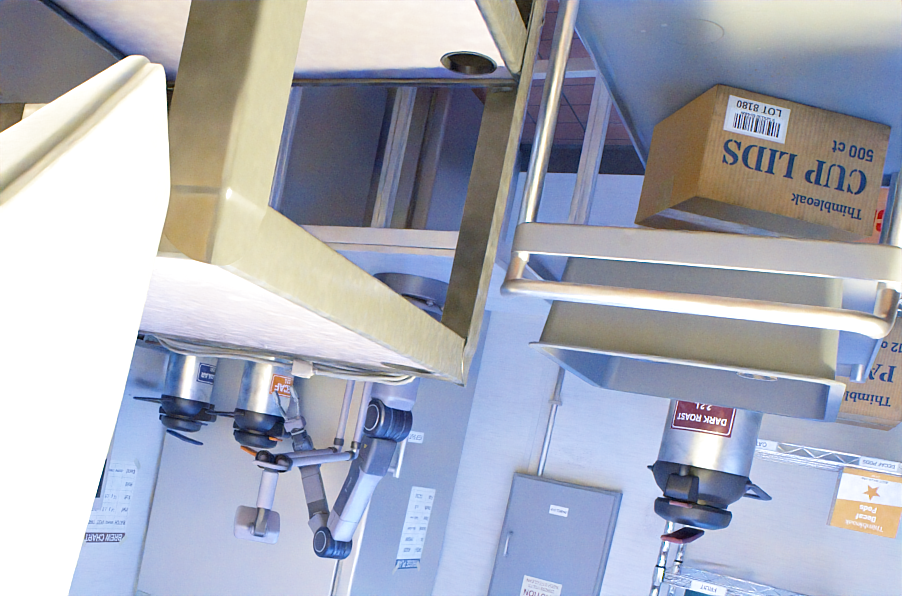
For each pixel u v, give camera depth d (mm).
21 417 59
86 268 62
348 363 1185
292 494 2801
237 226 560
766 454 2495
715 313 968
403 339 882
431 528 3123
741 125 1331
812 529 2621
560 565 2989
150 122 67
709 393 1437
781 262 976
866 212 1336
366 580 2755
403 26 1009
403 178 2624
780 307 927
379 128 2621
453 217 2734
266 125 560
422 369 1071
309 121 2312
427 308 2079
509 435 3163
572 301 1064
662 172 1472
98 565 2984
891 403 2206
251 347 1256
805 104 1327
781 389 1375
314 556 2749
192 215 552
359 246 1910
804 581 2628
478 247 1121
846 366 1545
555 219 3093
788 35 1141
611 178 2988
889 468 2143
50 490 66
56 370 62
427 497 3027
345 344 963
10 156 54
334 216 2513
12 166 53
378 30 1032
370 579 2779
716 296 970
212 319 973
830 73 1213
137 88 63
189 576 3015
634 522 2915
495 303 2209
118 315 69
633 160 2945
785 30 1131
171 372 2795
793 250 970
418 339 923
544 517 3025
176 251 560
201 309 893
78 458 69
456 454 3176
